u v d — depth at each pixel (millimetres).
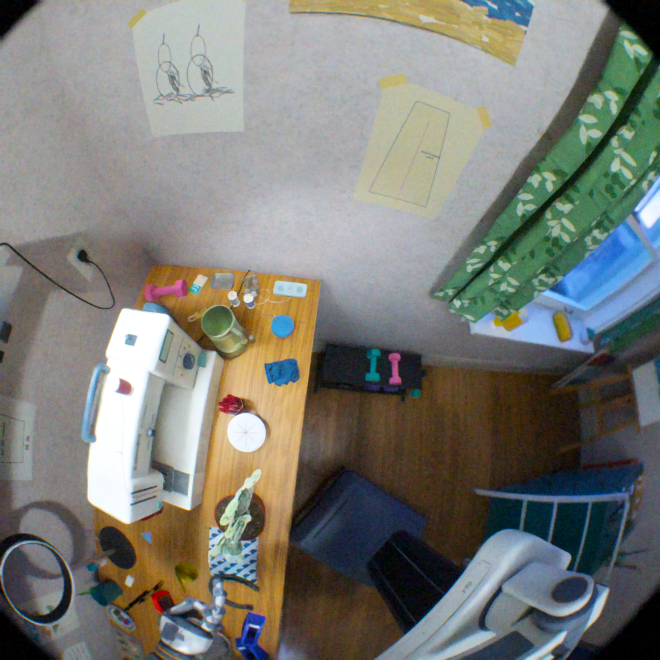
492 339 1078
